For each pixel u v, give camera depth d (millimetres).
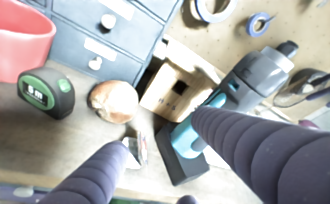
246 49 513
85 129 247
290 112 748
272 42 503
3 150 173
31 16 239
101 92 262
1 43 180
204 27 457
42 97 204
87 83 324
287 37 495
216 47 502
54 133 216
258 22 458
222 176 362
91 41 292
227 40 488
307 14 454
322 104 724
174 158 267
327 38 508
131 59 322
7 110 203
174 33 463
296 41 507
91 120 265
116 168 57
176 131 276
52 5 254
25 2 246
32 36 193
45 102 208
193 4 416
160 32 300
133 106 285
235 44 499
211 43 492
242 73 186
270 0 422
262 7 432
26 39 190
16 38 183
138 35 291
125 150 75
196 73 293
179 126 273
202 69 323
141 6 260
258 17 406
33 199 571
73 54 306
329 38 508
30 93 206
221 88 216
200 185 303
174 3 260
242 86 189
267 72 172
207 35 474
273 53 176
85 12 260
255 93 187
